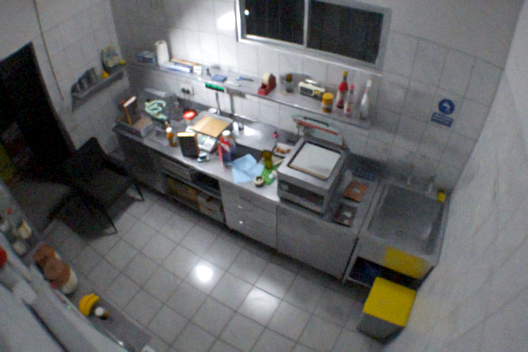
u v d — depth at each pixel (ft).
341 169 7.589
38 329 1.828
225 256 10.005
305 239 8.464
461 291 4.015
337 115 7.391
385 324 6.923
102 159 10.715
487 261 3.487
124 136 10.099
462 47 5.426
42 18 7.511
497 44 4.884
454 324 3.585
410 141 7.519
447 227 6.849
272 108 9.219
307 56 7.627
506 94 4.750
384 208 8.665
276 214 8.422
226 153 8.798
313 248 8.552
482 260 3.704
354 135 8.326
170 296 8.932
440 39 5.610
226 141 8.862
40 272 5.999
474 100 5.947
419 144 7.426
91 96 10.712
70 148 10.855
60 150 14.083
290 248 9.173
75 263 9.564
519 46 4.127
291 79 8.001
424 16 5.499
